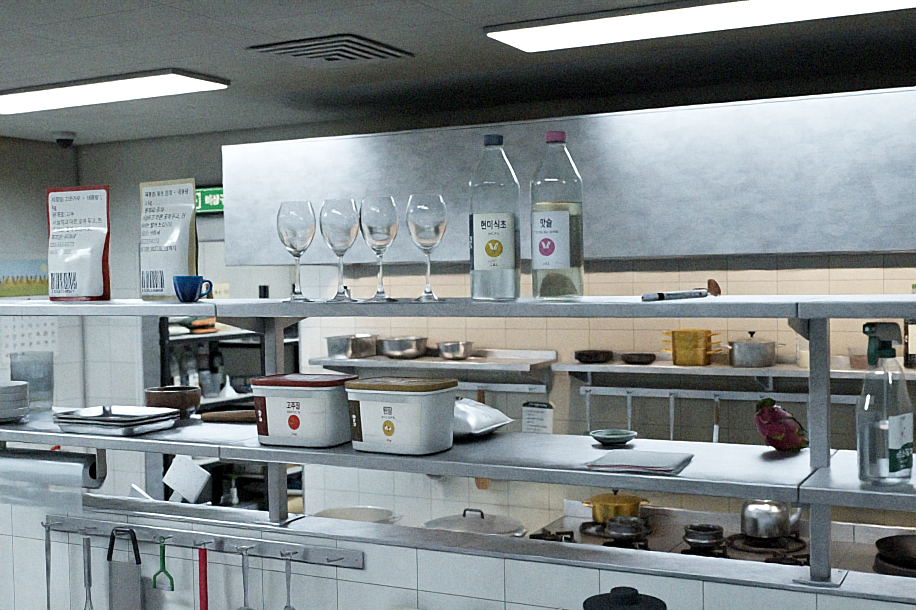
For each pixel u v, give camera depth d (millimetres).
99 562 2752
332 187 4441
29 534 2863
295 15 3221
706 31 3539
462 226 4180
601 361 4657
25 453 2753
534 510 5025
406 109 5108
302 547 2457
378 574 2376
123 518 2709
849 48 3855
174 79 4073
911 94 3440
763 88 4480
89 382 6263
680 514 4630
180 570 2632
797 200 3612
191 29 3377
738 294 4561
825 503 1807
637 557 2173
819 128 3571
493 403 5098
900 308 1741
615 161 3892
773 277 4493
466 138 4157
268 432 2351
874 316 1760
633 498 4541
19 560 2884
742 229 3698
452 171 4189
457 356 4941
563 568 2177
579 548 2252
